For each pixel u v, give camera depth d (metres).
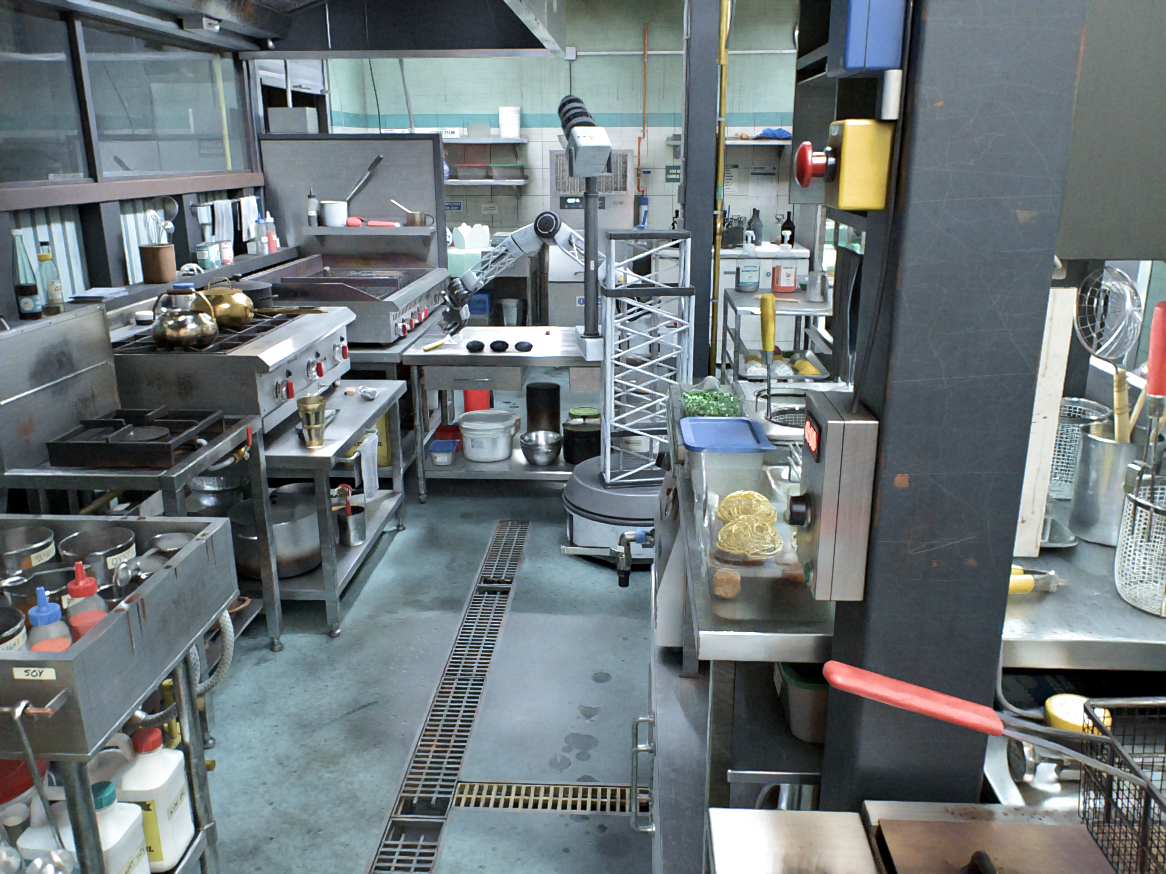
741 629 1.156
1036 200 0.833
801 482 1.045
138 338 3.186
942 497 0.916
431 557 3.756
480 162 7.300
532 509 4.252
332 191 5.287
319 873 2.118
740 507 1.258
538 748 2.557
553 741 2.587
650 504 3.556
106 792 1.630
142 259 3.874
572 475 3.798
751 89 7.049
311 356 3.380
